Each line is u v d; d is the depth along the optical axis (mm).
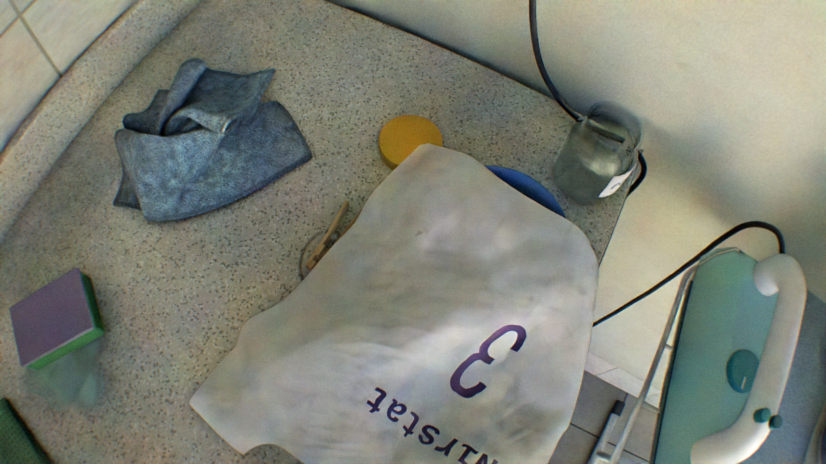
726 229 560
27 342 372
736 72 380
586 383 1292
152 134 445
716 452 335
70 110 467
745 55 359
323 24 563
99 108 510
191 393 398
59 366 395
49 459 358
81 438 371
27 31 373
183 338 416
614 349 1082
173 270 440
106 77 496
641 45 425
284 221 464
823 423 414
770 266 395
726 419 368
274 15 568
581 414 1258
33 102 429
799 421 417
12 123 412
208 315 426
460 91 529
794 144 394
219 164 479
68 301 391
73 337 379
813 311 468
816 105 343
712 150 476
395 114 514
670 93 452
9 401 371
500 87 534
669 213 605
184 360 409
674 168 535
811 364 443
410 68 539
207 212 464
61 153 483
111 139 494
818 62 309
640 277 773
